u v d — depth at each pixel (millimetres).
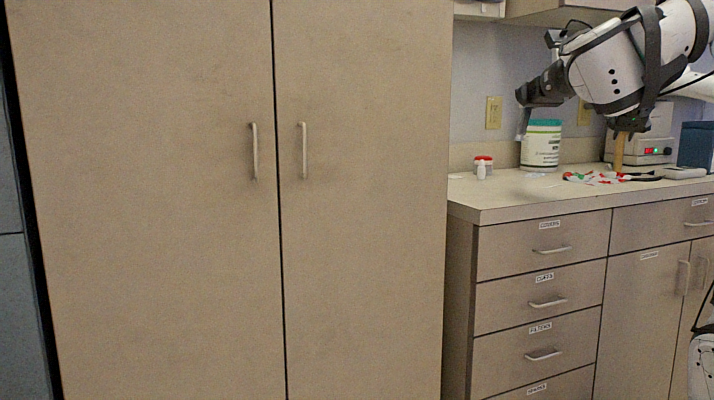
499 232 1090
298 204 920
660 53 645
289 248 929
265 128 865
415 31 956
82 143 747
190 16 778
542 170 1579
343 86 913
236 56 820
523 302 1166
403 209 1024
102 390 830
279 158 887
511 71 1634
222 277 883
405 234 1038
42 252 753
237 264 891
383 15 921
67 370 800
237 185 863
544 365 1244
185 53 785
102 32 731
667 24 644
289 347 970
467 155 1596
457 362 1185
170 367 874
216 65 809
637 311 1373
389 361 1086
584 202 1186
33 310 763
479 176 1447
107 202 778
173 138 802
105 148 762
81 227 769
